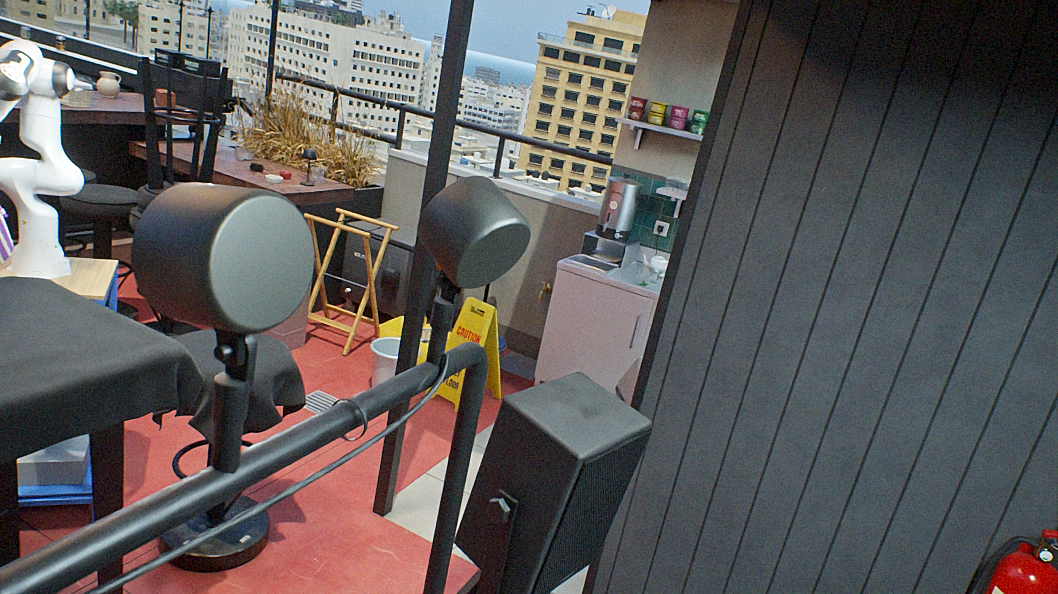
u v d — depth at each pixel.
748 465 2.218
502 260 0.807
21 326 1.908
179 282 0.503
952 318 1.904
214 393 0.571
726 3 4.080
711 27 4.138
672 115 4.160
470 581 1.365
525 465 1.124
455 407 4.086
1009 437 1.898
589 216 4.670
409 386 0.810
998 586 1.849
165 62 5.454
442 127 2.599
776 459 2.177
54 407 1.658
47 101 2.345
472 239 0.744
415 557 2.891
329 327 4.866
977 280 1.863
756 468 2.209
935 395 1.956
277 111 5.264
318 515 3.017
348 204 5.027
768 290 2.093
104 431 1.933
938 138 1.841
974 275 1.864
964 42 1.780
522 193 4.844
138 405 1.864
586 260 4.239
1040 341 1.828
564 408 1.162
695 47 4.195
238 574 2.623
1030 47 1.725
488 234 0.747
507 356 4.992
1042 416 1.856
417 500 3.245
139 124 4.895
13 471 2.276
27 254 2.416
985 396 1.904
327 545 2.858
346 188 4.962
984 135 1.797
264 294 0.539
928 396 1.964
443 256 0.768
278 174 4.928
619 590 2.503
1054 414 1.844
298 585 2.631
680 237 2.171
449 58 2.534
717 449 2.251
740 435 2.211
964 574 2.009
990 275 1.850
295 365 2.573
